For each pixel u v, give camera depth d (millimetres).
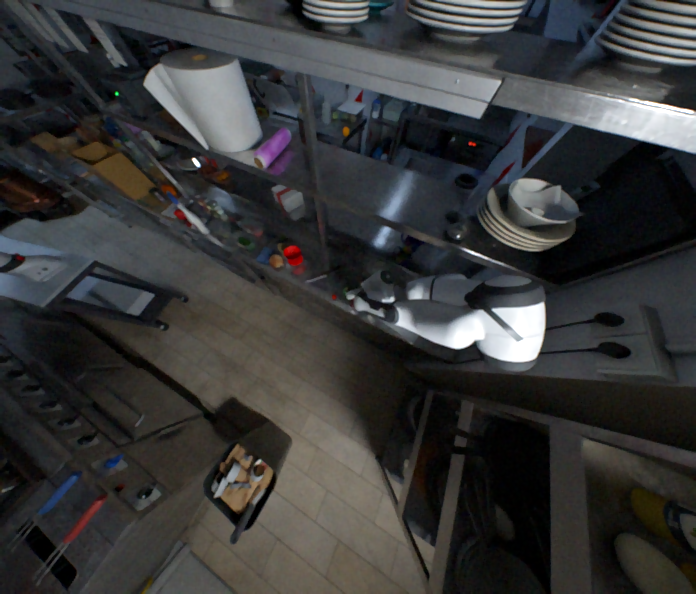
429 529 814
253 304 1884
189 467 902
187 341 1694
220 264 1900
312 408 1498
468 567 509
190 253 2136
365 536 1193
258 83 1535
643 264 434
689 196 415
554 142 1047
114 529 583
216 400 1496
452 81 323
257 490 938
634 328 374
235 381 1563
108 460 729
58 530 577
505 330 306
